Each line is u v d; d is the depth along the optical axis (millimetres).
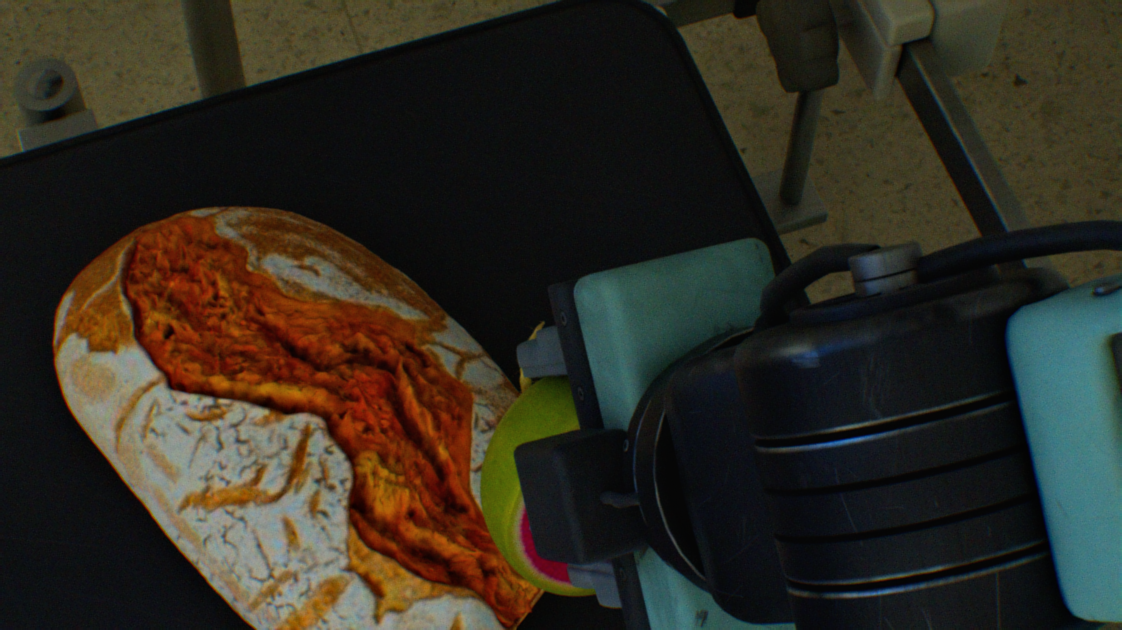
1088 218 1944
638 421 502
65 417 836
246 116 916
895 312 390
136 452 774
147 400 770
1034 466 386
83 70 2014
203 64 1581
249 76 2012
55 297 865
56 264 873
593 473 514
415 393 763
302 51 2029
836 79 781
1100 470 369
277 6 2057
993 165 748
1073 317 370
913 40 774
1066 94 2019
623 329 511
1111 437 366
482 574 749
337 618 736
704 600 513
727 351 462
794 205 986
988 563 391
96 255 876
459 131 912
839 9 795
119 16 2049
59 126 996
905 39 771
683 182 901
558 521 519
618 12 949
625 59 935
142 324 787
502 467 623
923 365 386
